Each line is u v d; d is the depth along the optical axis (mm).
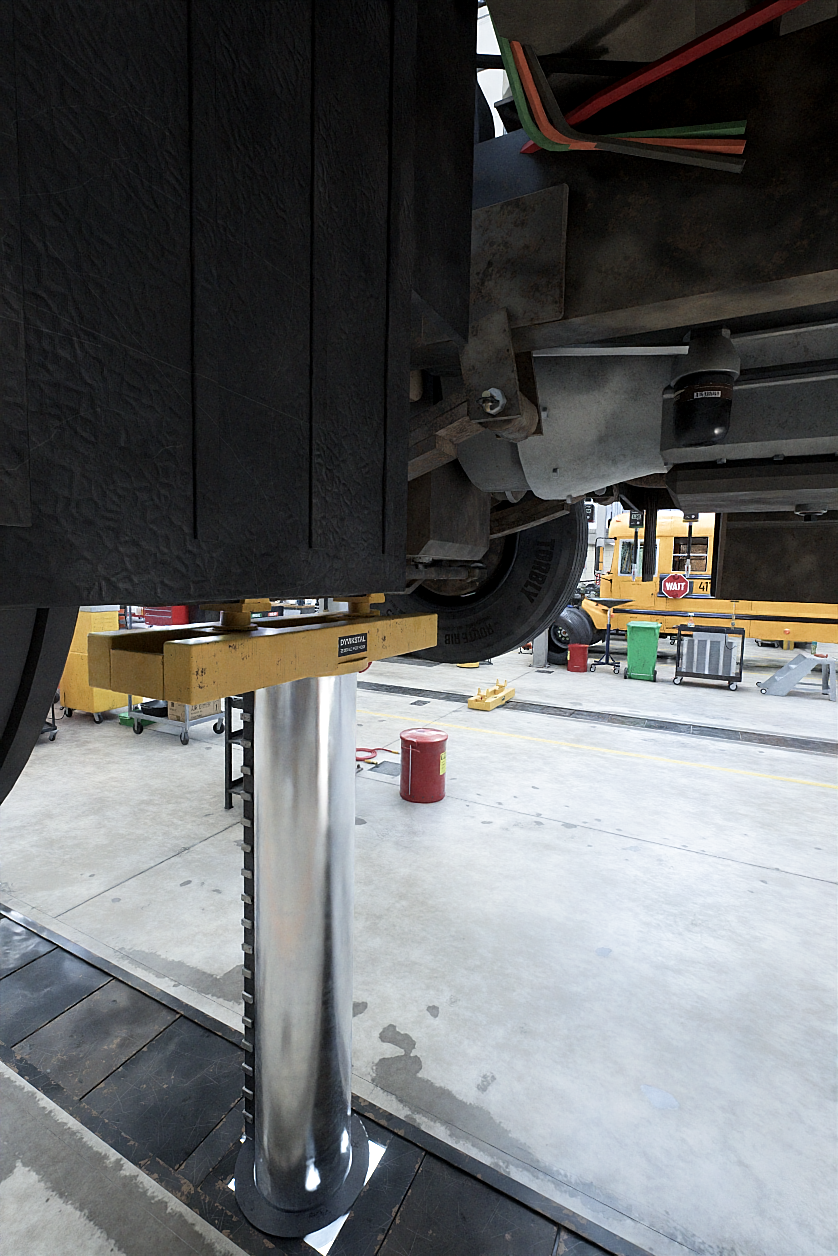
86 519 192
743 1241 1436
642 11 592
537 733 6000
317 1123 1471
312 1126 1466
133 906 2791
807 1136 1712
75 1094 1802
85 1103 1773
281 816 1390
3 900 2817
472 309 751
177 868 3152
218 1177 1565
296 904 1405
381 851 3396
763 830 3797
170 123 212
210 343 231
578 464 1024
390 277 351
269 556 273
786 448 823
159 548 218
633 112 658
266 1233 1429
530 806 4105
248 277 251
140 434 208
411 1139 1676
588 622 11566
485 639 2170
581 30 614
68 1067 1899
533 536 2062
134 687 1046
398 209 355
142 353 207
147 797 4111
